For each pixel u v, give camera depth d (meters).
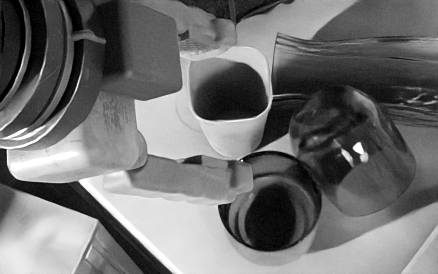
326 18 0.657
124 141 0.271
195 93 0.552
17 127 0.244
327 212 0.584
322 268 0.566
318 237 0.576
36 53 0.236
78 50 0.246
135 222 0.591
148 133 0.622
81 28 0.246
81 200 1.553
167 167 0.317
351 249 0.571
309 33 0.652
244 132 0.541
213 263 0.573
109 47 0.253
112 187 0.300
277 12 0.663
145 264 1.488
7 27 0.230
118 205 0.597
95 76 0.251
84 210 1.544
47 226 0.703
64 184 1.571
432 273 0.543
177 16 0.350
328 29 0.652
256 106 0.601
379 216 0.580
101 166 0.265
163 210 0.593
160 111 0.630
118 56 0.250
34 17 0.238
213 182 0.349
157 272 1.480
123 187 0.298
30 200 0.715
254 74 0.564
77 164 0.259
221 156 0.609
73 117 0.252
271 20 0.660
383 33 0.647
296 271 0.566
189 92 0.524
